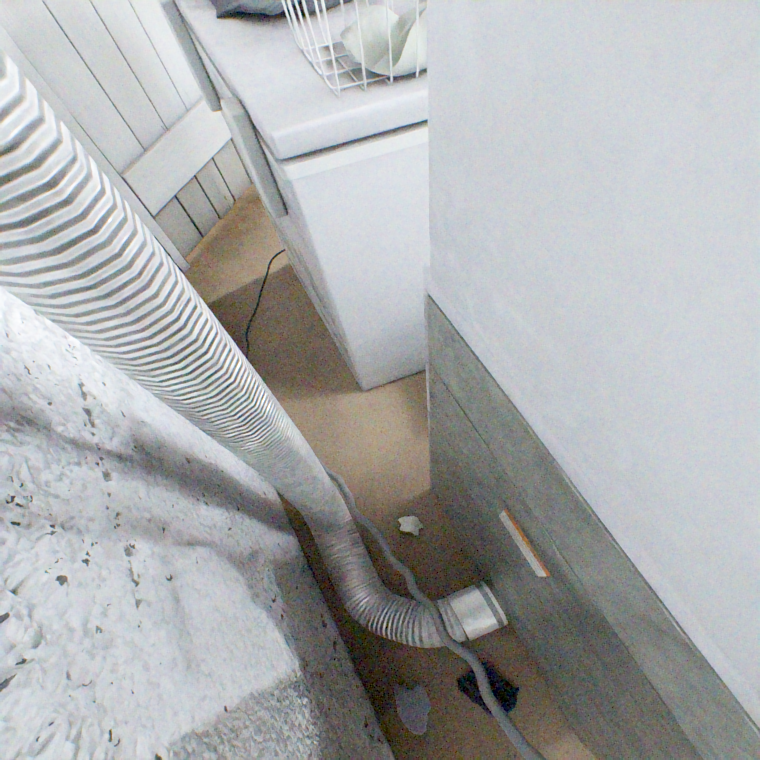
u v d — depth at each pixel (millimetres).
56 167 233
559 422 253
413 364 1275
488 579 971
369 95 579
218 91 868
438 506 1160
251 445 581
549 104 142
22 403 405
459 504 796
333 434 1270
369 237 771
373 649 1016
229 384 451
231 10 686
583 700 624
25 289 274
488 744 925
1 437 358
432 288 340
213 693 435
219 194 1640
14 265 253
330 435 1269
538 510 377
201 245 1659
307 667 730
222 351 421
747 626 184
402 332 1096
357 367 1170
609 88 120
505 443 370
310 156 605
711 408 143
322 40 650
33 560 321
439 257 295
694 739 308
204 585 535
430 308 374
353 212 709
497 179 189
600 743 672
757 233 104
